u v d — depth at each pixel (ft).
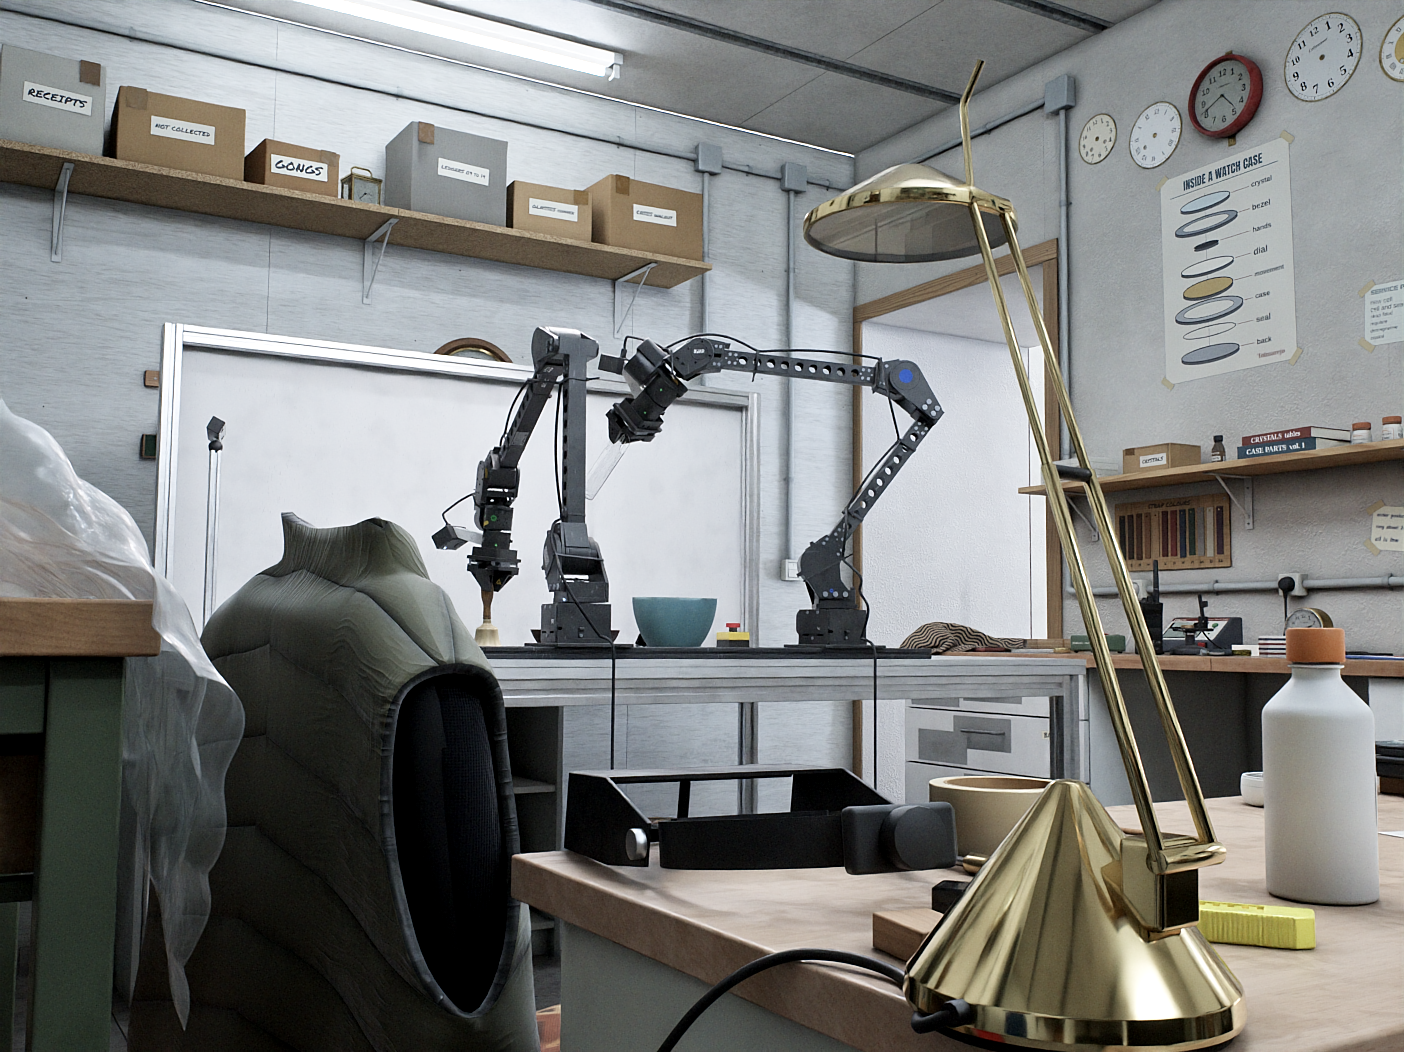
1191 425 12.276
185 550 10.211
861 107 15.440
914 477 16.930
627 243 14.135
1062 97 13.677
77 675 2.463
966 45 13.811
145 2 12.691
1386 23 10.815
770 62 14.253
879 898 2.411
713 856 2.351
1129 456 12.196
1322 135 11.264
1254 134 11.845
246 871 3.370
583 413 7.629
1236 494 11.822
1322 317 11.180
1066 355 13.573
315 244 13.374
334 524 10.799
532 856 2.838
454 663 3.082
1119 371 13.045
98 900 2.456
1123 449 12.954
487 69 14.777
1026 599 17.779
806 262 16.482
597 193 14.282
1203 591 12.010
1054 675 8.988
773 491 16.011
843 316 16.722
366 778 3.062
